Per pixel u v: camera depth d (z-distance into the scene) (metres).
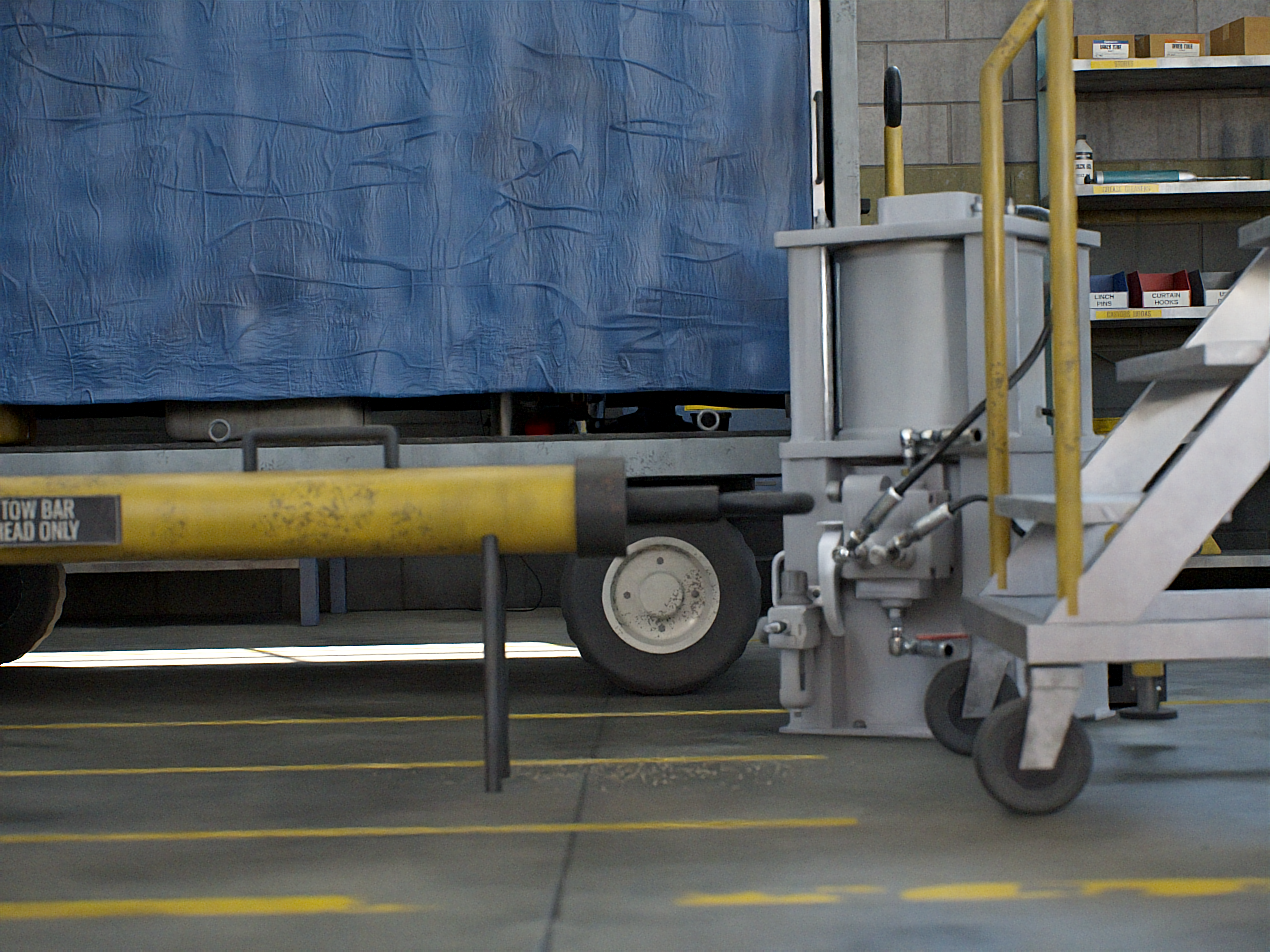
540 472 3.540
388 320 4.932
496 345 4.921
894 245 4.210
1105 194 7.702
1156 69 7.713
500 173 4.917
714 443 4.870
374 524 3.517
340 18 4.932
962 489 4.127
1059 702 3.219
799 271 4.276
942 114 8.173
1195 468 3.209
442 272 4.925
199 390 4.935
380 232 4.929
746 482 5.478
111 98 4.926
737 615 4.991
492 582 3.508
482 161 4.922
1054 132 3.210
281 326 4.936
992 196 3.887
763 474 5.310
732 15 4.914
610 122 4.912
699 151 4.912
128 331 4.932
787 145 4.925
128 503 3.523
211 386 4.932
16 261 4.931
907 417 4.212
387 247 4.932
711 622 4.997
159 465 4.883
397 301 4.933
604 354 4.928
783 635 4.206
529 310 4.925
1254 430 3.208
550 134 4.913
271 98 4.931
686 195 4.911
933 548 4.091
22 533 3.520
